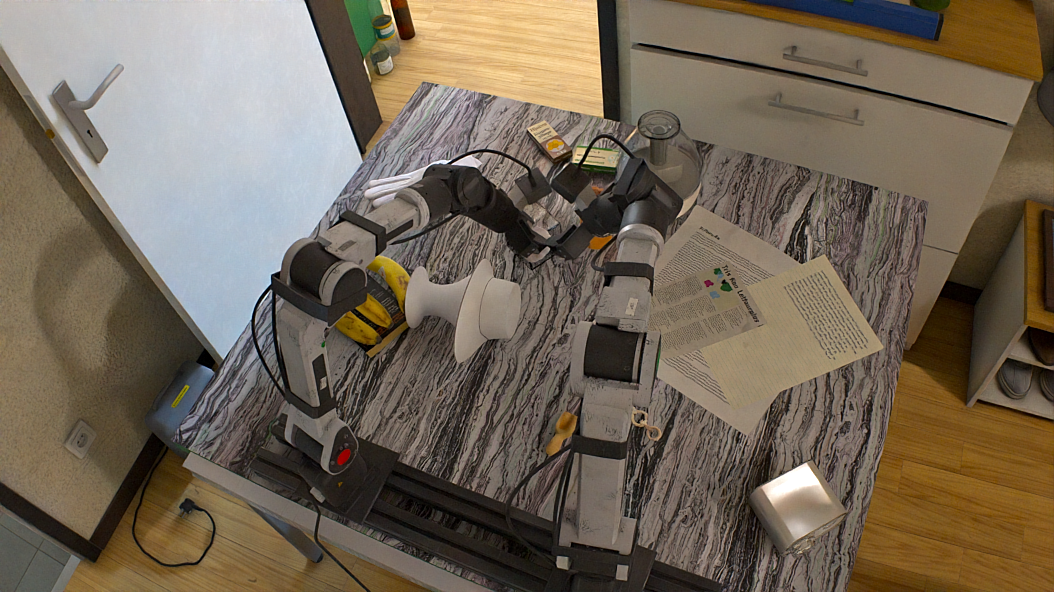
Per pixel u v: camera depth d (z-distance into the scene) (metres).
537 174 1.221
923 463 1.891
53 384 1.773
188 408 2.011
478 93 1.795
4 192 1.516
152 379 2.114
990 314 1.926
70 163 1.513
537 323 1.425
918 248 1.412
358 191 1.666
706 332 1.369
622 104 2.094
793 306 1.376
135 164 1.669
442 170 1.120
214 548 2.005
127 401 2.036
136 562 2.003
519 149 1.676
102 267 1.846
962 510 1.805
